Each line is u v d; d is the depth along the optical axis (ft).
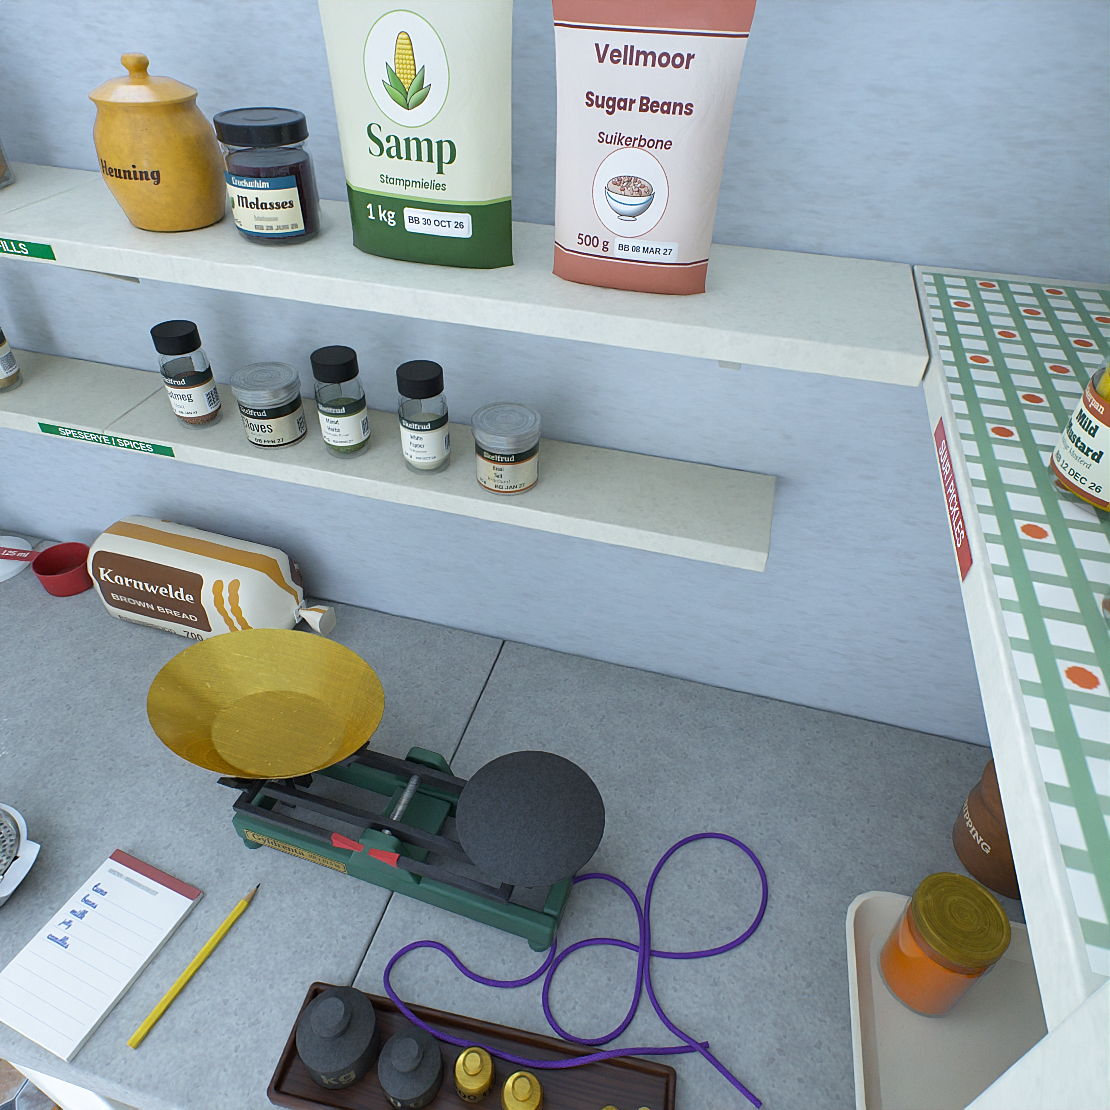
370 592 3.365
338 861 2.412
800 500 2.511
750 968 2.301
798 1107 2.044
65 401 2.731
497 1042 2.120
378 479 2.410
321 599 3.460
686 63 1.528
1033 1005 2.234
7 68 2.350
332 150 2.229
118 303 2.774
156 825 2.613
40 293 2.843
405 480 2.409
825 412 2.307
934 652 2.740
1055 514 1.178
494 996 2.228
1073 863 0.751
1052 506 1.193
